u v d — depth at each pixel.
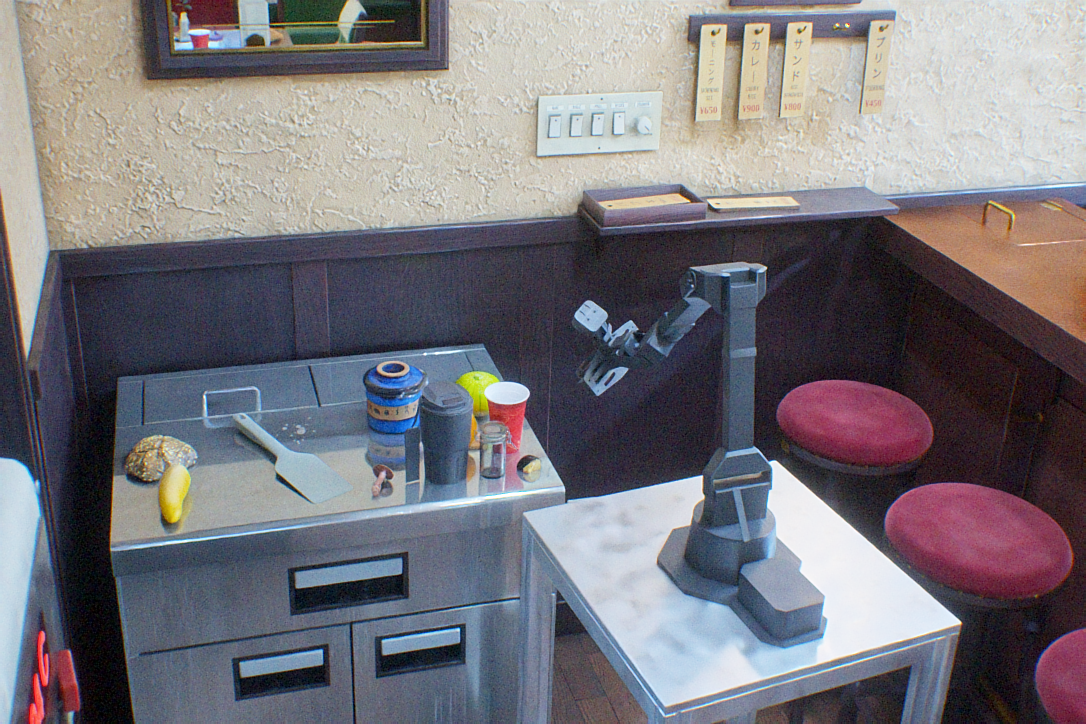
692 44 2.516
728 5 2.503
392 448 2.212
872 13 2.584
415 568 2.115
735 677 1.629
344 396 2.384
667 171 2.615
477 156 2.484
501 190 2.528
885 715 2.804
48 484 1.955
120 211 2.332
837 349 2.916
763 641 1.694
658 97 2.533
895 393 2.715
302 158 2.388
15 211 1.918
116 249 2.340
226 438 2.227
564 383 2.746
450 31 2.368
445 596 2.156
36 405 1.898
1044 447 2.489
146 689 2.063
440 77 2.399
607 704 2.810
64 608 2.050
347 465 2.154
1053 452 2.454
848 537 1.937
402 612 2.144
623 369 2.151
